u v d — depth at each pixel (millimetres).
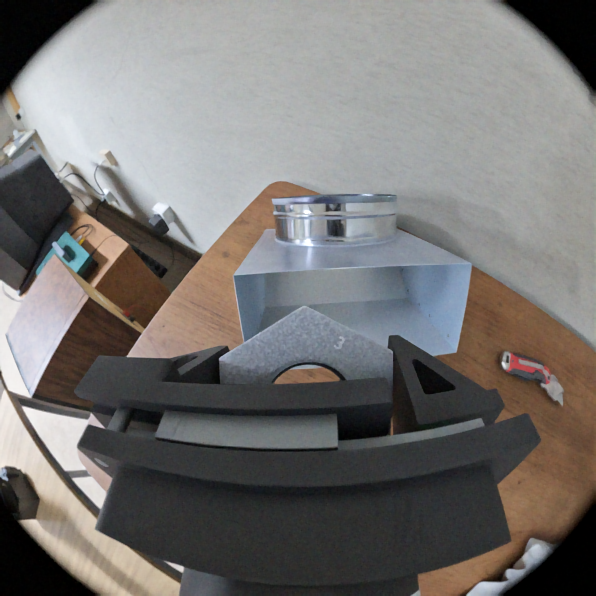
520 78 145
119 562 228
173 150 606
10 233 554
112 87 461
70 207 862
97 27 264
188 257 1359
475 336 336
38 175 601
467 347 330
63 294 384
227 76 343
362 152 365
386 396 52
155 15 241
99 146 808
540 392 287
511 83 158
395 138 314
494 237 340
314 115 348
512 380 302
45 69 436
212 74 348
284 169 484
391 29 183
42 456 305
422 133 285
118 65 381
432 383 89
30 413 963
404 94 252
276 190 469
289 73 299
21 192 555
